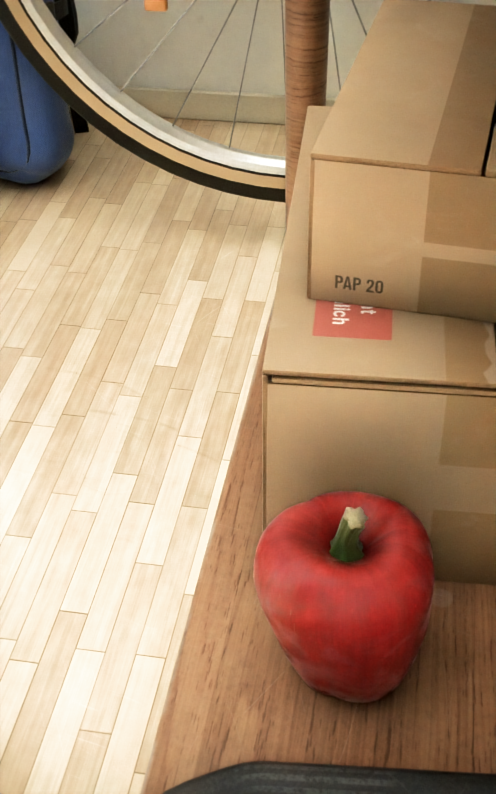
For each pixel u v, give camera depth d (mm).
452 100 577
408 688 547
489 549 584
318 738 526
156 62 1554
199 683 551
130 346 1155
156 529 947
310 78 795
